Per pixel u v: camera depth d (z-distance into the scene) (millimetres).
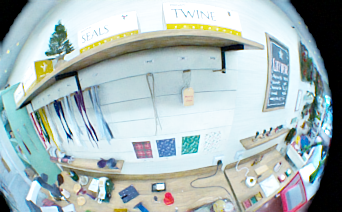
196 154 679
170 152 663
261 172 615
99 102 474
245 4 226
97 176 840
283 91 450
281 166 527
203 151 667
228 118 556
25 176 608
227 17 201
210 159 741
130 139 617
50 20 227
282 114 561
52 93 467
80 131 547
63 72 307
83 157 719
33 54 312
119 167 640
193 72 448
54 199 489
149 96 502
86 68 425
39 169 568
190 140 621
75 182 758
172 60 426
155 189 717
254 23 284
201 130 590
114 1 283
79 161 688
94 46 259
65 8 223
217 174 745
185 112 539
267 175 556
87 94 488
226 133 605
